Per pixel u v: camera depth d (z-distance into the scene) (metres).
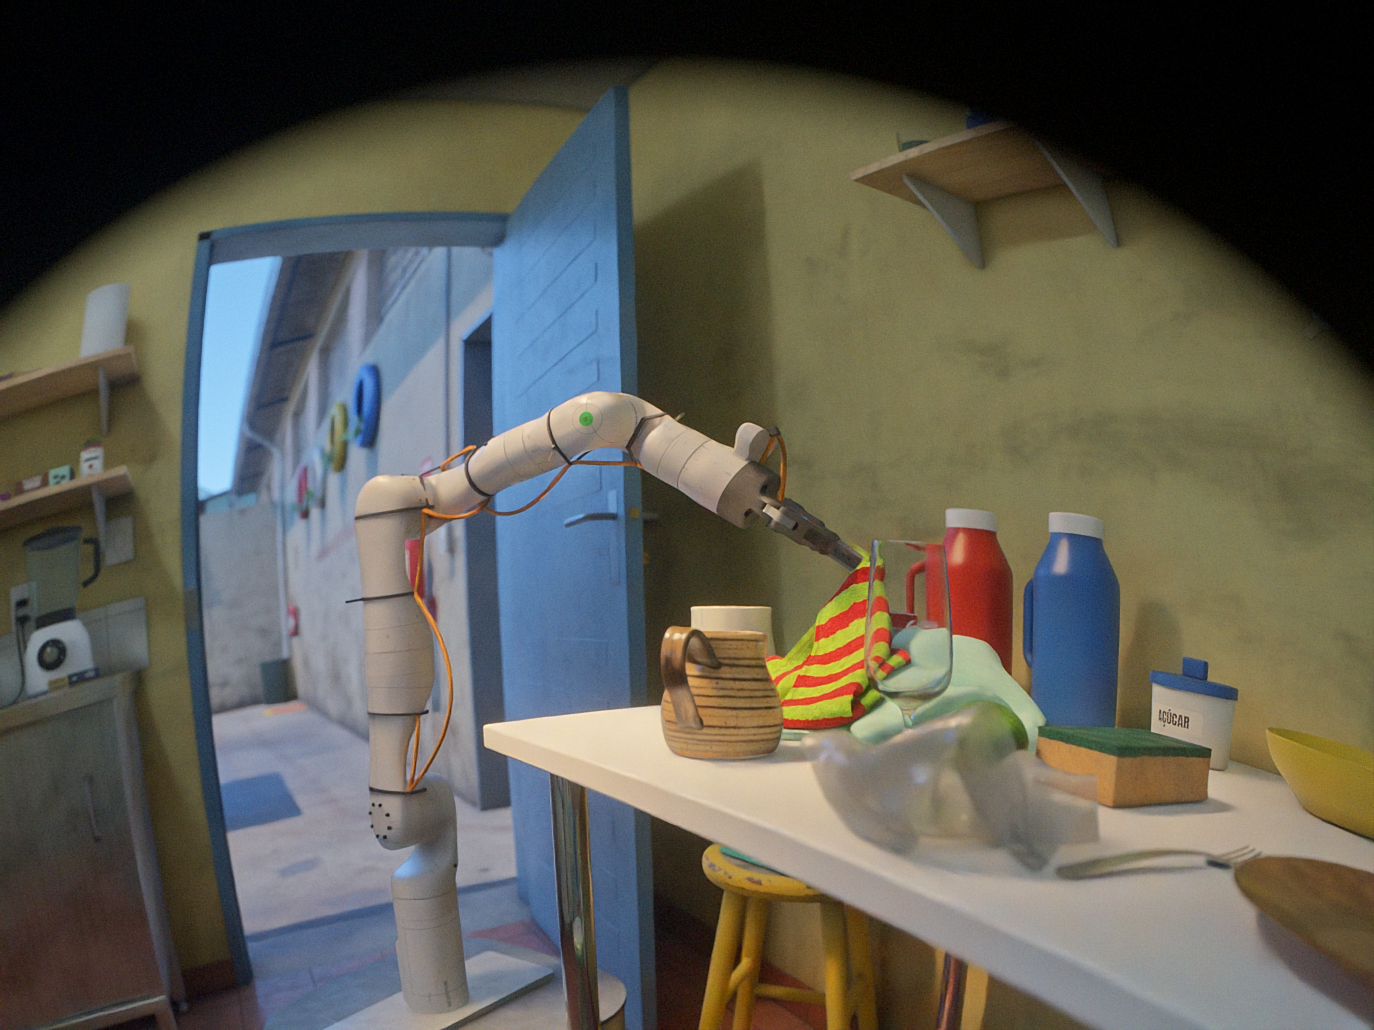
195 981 2.078
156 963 1.589
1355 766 0.516
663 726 0.691
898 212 0.911
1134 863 0.440
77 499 1.366
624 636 1.444
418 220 1.435
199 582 1.710
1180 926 0.354
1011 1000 1.337
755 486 0.769
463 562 3.218
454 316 2.725
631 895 1.675
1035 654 0.919
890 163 0.704
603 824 1.739
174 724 1.805
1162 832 0.508
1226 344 0.606
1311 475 0.606
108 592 1.579
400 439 3.759
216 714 10.155
